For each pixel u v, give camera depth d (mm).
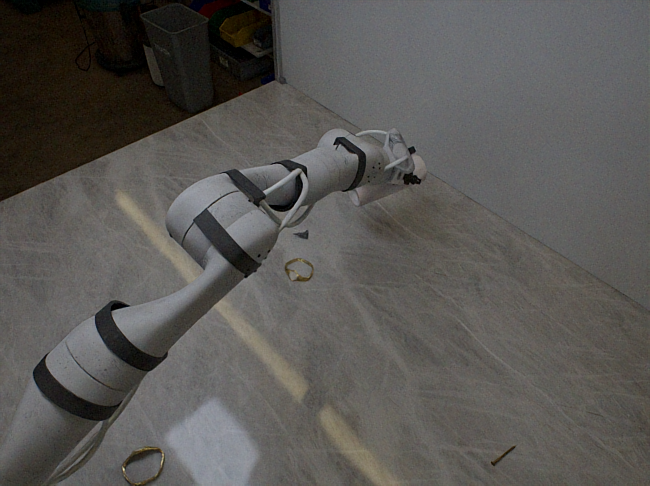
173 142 1425
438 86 1190
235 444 858
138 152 1390
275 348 986
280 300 1064
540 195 1133
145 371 517
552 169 1075
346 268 1130
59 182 1296
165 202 1257
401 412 905
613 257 1075
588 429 894
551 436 884
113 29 2847
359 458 848
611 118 925
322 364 965
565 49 922
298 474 828
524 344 1009
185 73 2611
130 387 514
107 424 578
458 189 1319
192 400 909
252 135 1459
